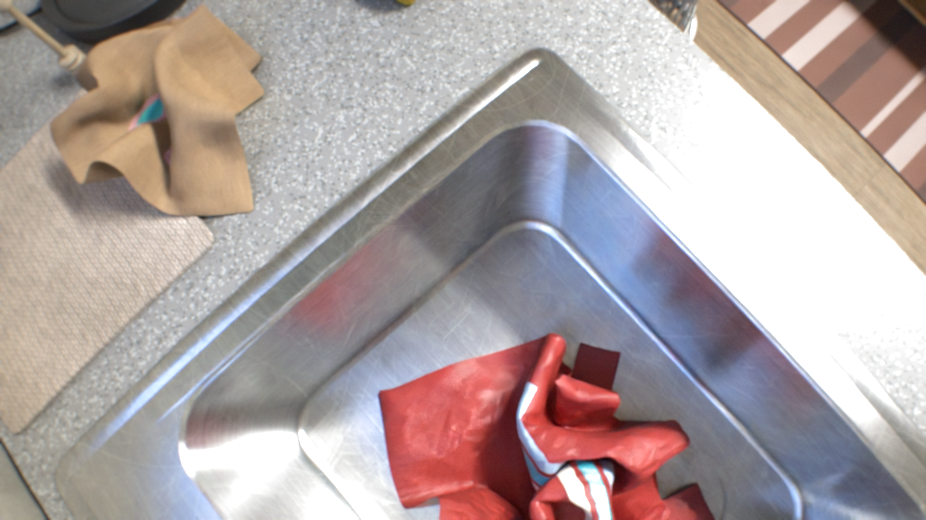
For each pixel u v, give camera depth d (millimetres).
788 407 426
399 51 407
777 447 502
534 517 433
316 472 523
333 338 473
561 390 472
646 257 442
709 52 1393
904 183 1344
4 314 377
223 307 377
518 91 399
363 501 527
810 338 374
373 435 536
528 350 533
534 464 459
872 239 386
